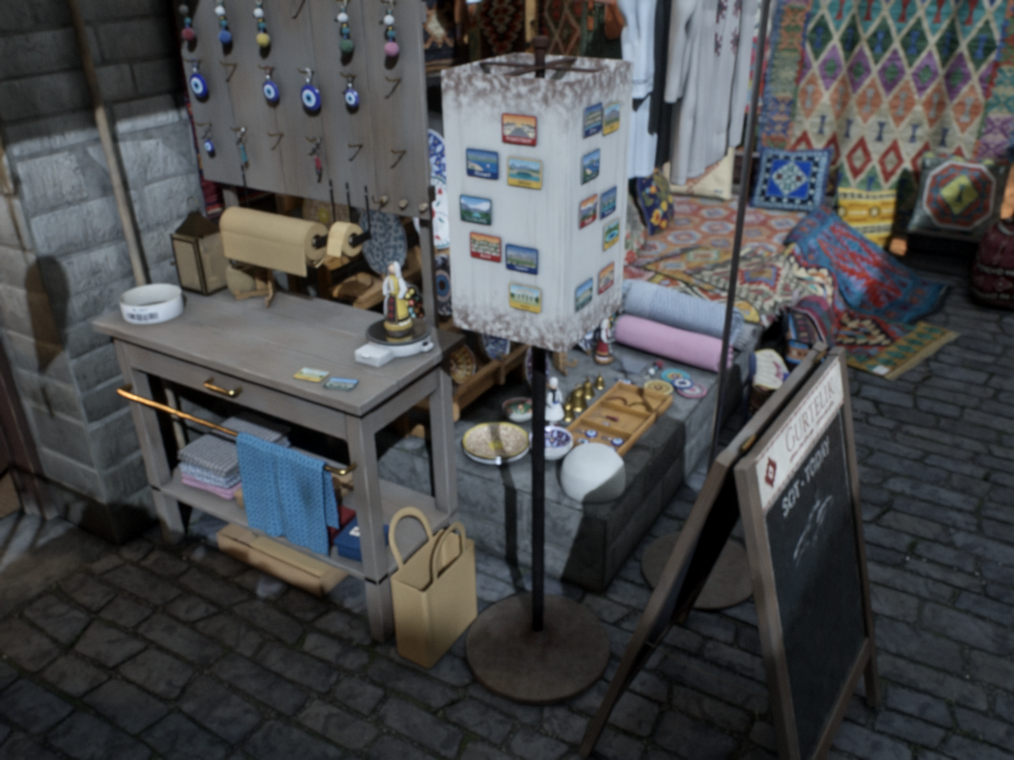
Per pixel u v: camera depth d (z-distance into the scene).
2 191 2.160
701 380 3.016
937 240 4.552
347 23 1.957
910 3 4.354
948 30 4.355
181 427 2.696
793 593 1.609
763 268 3.841
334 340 2.182
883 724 2.039
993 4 4.181
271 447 2.080
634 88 1.775
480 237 1.639
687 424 2.789
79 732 2.039
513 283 1.644
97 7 2.188
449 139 1.587
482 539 2.604
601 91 1.526
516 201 1.569
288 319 2.301
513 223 1.592
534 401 1.895
